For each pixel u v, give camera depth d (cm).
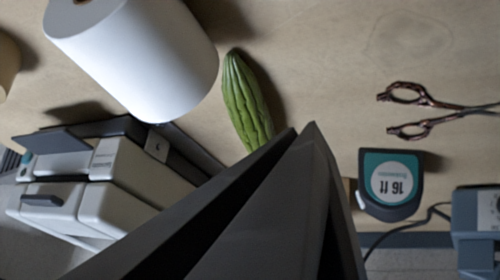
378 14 26.7
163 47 27.1
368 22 27.8
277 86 38.8
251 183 8.2
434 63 29.0
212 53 31.2
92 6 25.4
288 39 32.4
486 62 26.7
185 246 7.2
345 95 36.9
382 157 42.7
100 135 52.7
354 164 48.8
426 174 45.7
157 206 54.4
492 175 40.9
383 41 29.0
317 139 7.9
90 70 28.3
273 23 31.2
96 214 47.0
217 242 5.9
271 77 37.8
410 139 39.5
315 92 38.0
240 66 35.3
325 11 28.3
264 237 5.3
